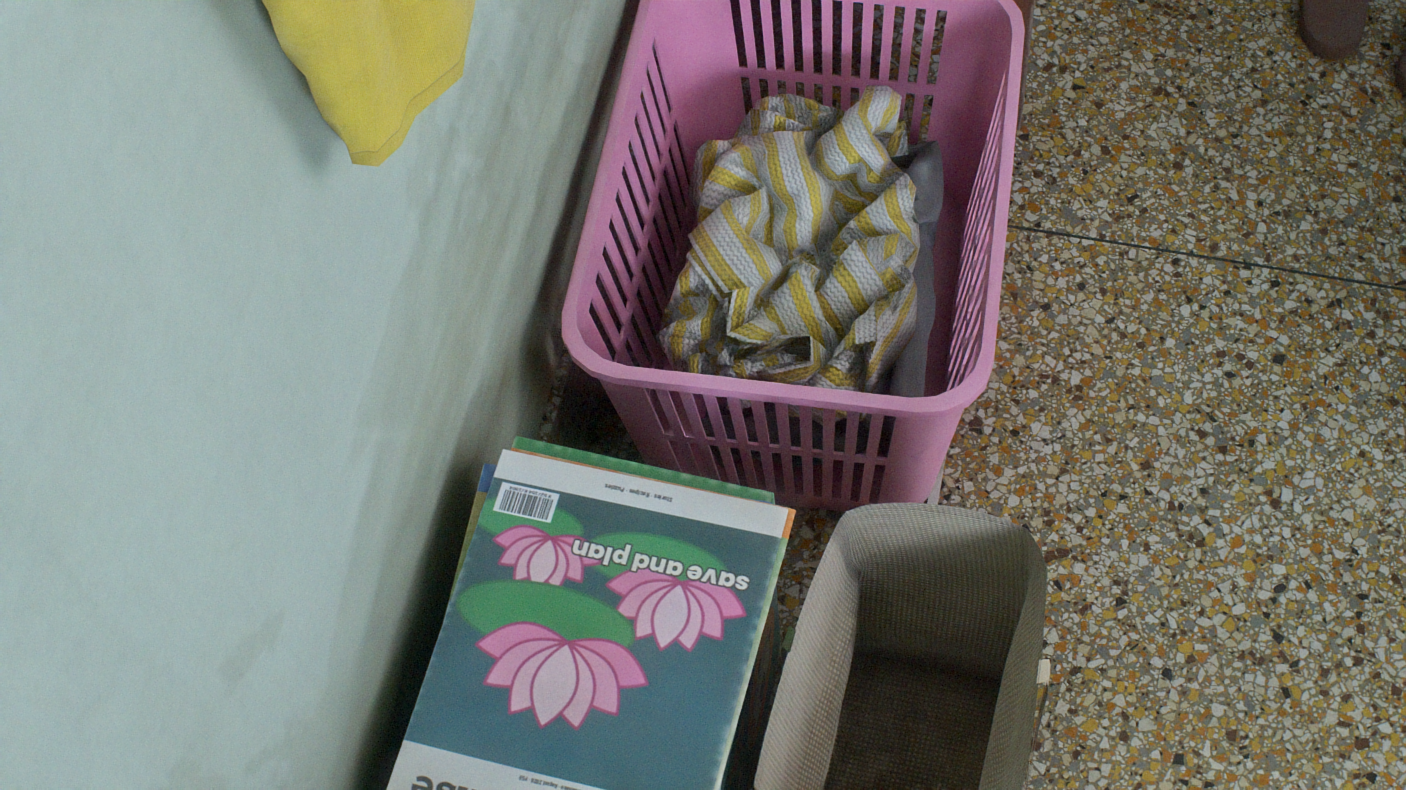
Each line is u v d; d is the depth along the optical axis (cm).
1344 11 185.2
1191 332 169.0
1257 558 157.1
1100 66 185.5
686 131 173.0
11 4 65.5
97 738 81.7
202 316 87.0
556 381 156.7
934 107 170.2
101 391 77.9
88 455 77.5
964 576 138.4
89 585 79.2
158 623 86.9
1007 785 125.5
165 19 78.0
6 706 72.9
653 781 115.9
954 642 145.5
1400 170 177.1
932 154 167.6
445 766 117.1
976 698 152.2
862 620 146.3
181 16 79.5
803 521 161.5
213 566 92.6
